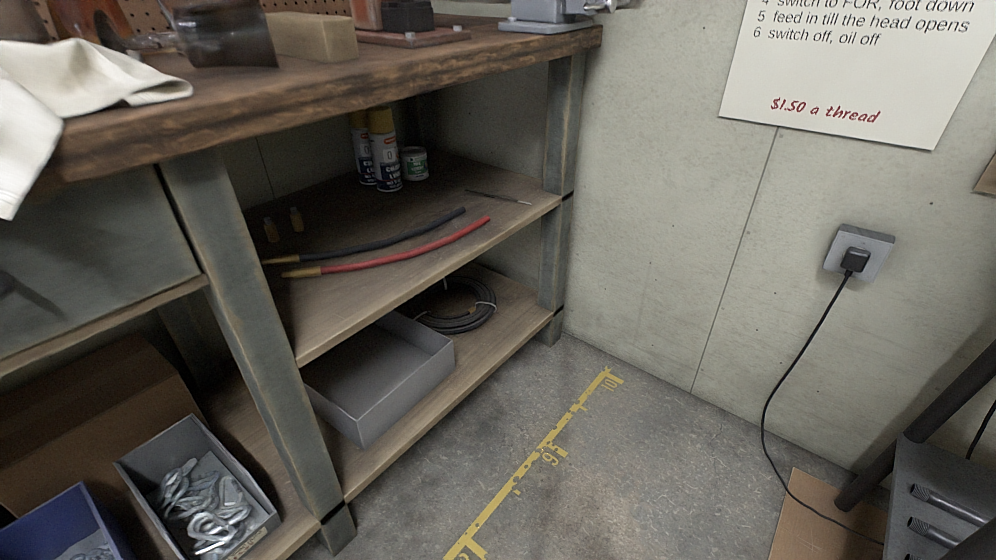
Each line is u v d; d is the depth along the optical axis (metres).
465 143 1.419
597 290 1.344
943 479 0.782
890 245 0.814
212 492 0.885
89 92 0.471
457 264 0.923
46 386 0.888
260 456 0.983
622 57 1.002
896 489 0.768
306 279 0.870
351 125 1.159
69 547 0.826
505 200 1.147
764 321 1.063
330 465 0.839
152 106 0.447
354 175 1.295
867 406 1.000
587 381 1.338
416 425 1.043
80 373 0.916
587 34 0.942
